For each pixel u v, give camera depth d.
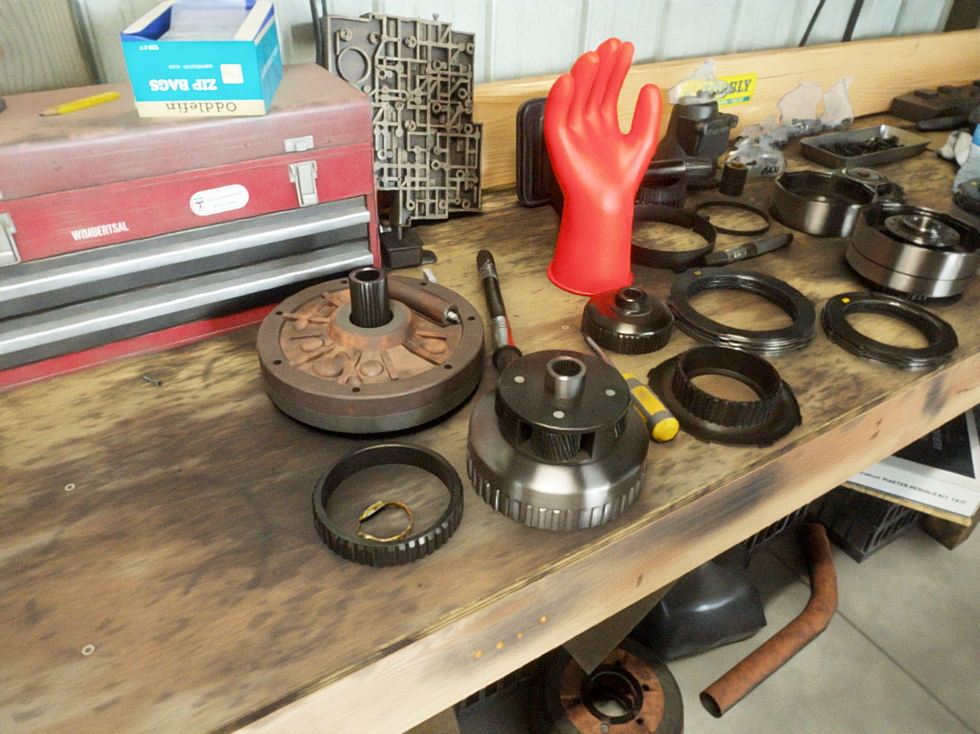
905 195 1.332
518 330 0.930
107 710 0.499
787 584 1.718
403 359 0.762
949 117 1.754
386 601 0.583
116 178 0.738
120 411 0.770
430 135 1.138
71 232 0.742
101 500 0.663
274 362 0.748
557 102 0.874
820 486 0.885
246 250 0.859
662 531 0.705
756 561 1.774
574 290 1.010
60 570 0.596
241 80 0.743
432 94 1.123
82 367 0.825
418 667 0.593
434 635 0.579
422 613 0.575
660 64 1.404
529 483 0.628
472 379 0.781
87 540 0.624
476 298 0.995
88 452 0.716
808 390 0.841
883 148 1.567
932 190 1.410
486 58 1.337
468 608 0.582
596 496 0.631
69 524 0.638
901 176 1.471
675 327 0.948
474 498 0.682
